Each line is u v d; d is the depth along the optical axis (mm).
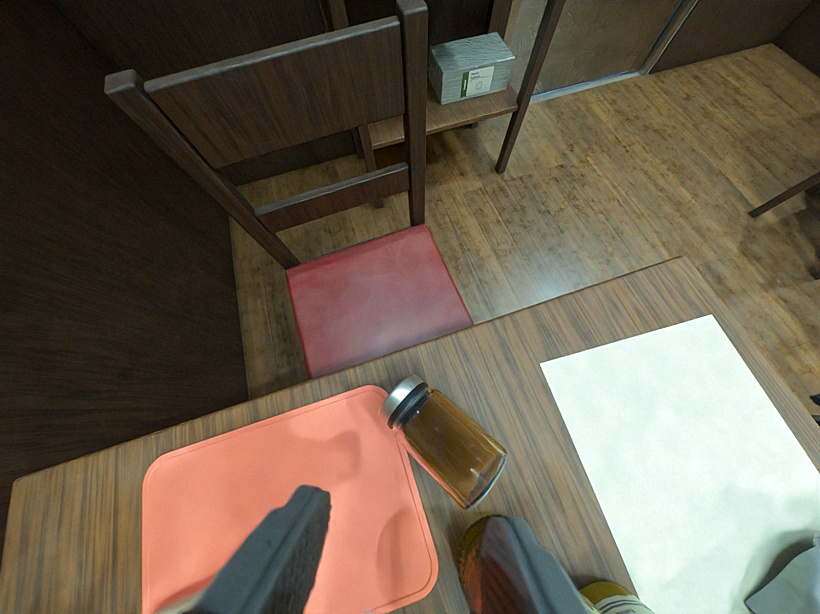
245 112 343
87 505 240
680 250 1147
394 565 216
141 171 835
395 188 553
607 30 1285
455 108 1032
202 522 231
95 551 228
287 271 632
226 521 231
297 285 617
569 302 289
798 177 1256
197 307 890
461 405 258
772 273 1096
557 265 1144
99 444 507
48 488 246
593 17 1213
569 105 1474
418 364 273
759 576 206
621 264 1134
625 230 1190
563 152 1358
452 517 228
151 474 245
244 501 236
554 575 65
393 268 623
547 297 1096
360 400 261
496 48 974
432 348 278
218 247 1128
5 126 517
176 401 700
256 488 239
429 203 1279
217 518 232
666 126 1396
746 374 257
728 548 213
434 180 1326
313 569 82
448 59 962
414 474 240
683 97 1466
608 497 228
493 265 1155
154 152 922
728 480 229
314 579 87
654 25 1333
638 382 259
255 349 1067
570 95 1501
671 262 301
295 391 268
